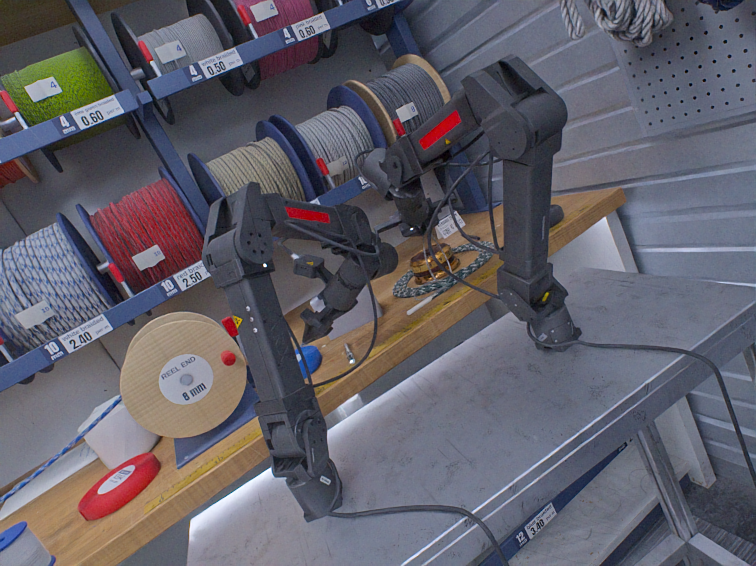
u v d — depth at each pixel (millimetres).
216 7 1295
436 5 1384
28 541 759
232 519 784
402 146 801
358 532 623
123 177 1395
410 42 1492
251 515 769
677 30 888
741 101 863
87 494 908
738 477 1376
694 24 861
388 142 1417
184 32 1218
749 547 1221
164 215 1170
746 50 841
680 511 1153
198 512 1515
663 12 809
